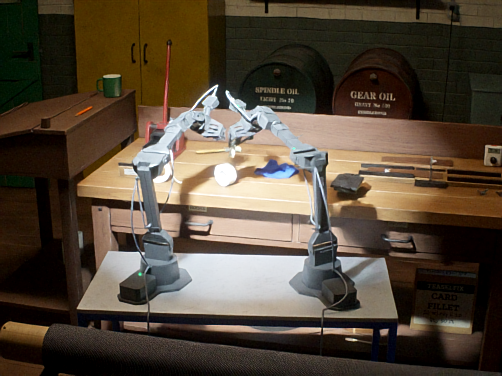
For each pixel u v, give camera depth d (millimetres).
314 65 4958
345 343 3238
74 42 5691
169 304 2555
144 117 3678
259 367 1642
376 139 3469
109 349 1711
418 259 4513
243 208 2953
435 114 5285
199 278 2739
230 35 5422
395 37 5177
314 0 5215
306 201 2894
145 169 2512
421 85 5243
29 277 3584
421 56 5179
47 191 3928
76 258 3204
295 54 4939
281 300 2583
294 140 2692
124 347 1709
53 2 5624
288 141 2683
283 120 3535
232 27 5400
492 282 2872
